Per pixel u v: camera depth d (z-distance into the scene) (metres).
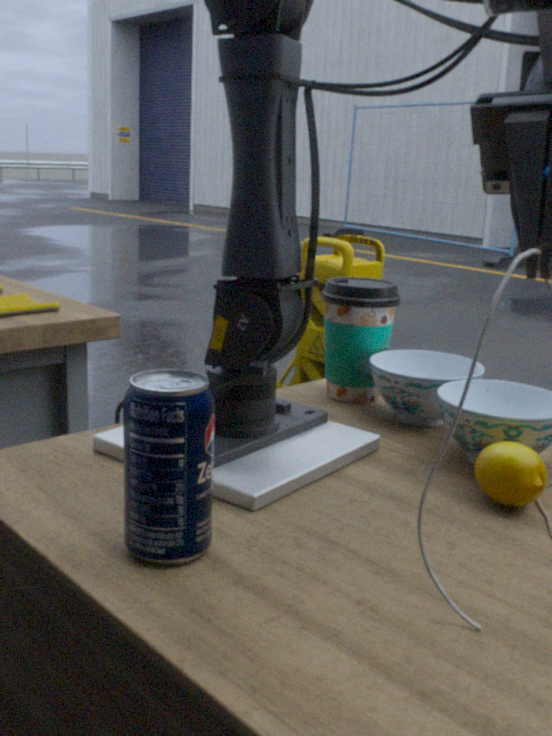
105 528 0.563
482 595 0.495
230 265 0.653
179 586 0.491
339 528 0.580
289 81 0.621
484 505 0.630
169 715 0.433
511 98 0.490
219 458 0.646
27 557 0.550
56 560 0.515
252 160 0.625
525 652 0.437
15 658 0.600
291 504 0.617
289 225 0.657
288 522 0.586
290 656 0.426
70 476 0.650
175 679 0.416
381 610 0.474
